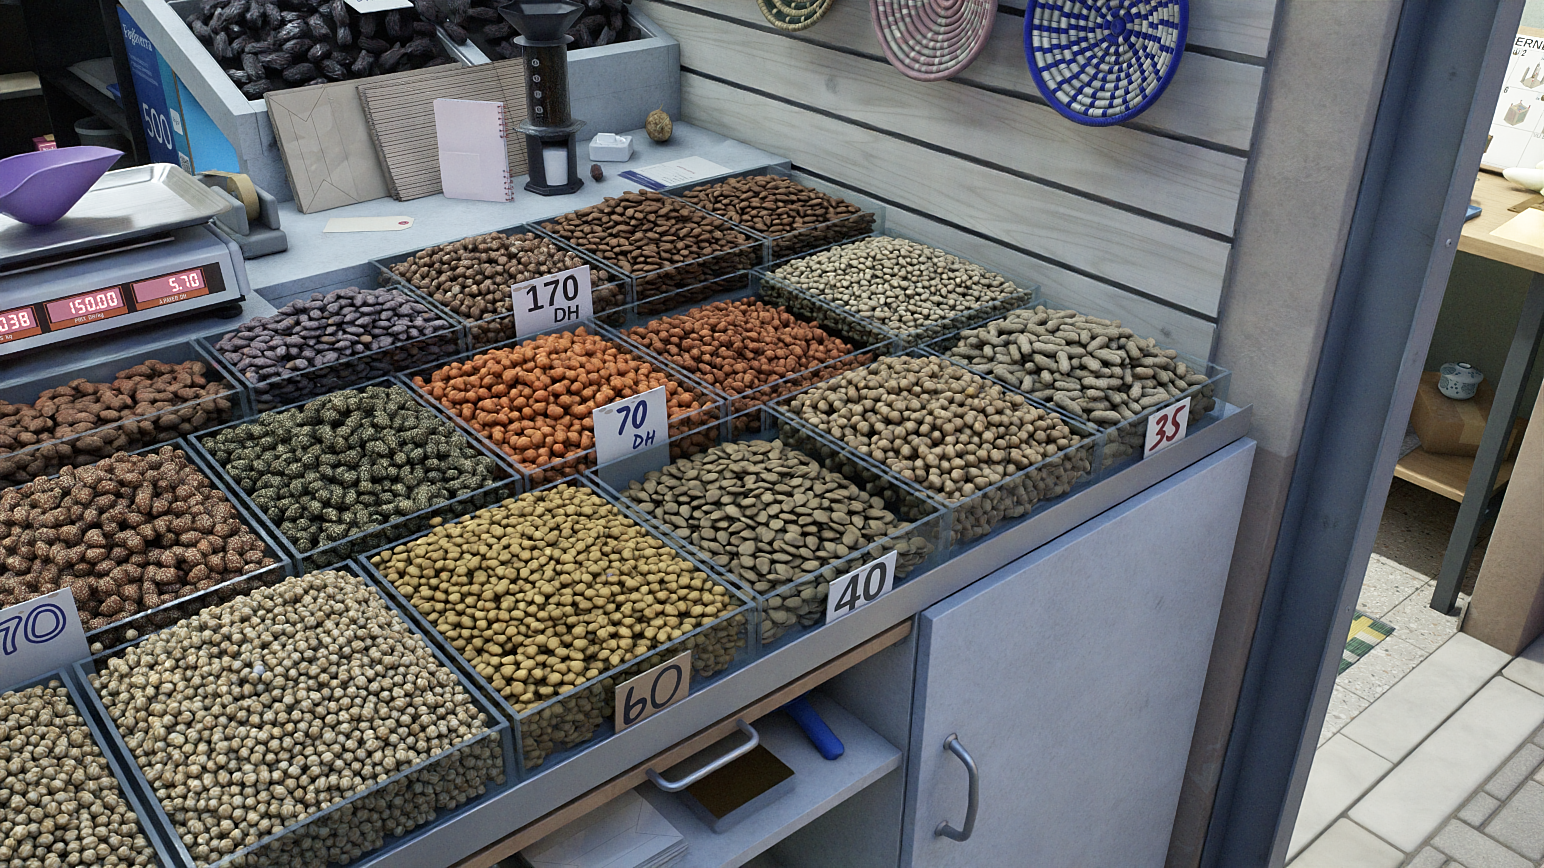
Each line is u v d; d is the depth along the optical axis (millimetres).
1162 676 1703
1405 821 2370
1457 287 3266
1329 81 1434
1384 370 1566
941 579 1301
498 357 1484
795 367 1580
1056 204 1754
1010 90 1770
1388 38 1385
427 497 1249
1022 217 1807
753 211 1887
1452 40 1393
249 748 942
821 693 1474
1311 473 1678
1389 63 1408
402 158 1948
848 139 2032
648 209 1784
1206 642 1755
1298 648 1784
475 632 1084
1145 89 1519
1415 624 2890
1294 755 1844
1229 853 1997
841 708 1452
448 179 1948
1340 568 1695
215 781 926
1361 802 2412
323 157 1903
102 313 1449
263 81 1922
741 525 1268
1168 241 1635
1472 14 1370
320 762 944
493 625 1080
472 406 1421
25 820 874
